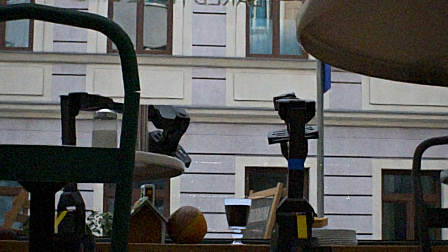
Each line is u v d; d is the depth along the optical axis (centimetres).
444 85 134.0
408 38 117.5
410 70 132.3
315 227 340.4
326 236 337.1
